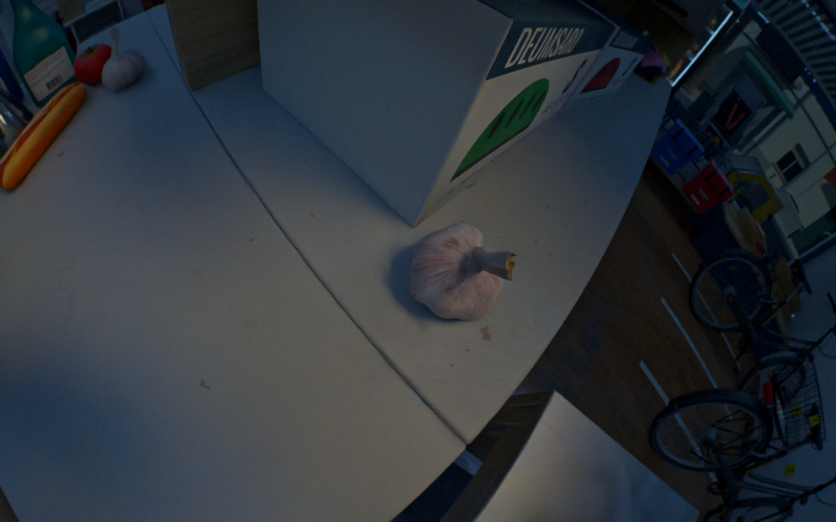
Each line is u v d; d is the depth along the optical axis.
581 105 0.369
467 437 0.155
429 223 0.213
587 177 0.293
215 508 0.106
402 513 0.598
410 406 0.157
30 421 0.078
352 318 0.174
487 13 0.085
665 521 0.194
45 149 0.153
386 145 0.173
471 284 0.157
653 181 2.133
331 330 0.166
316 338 0.162
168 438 0.115
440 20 0.099
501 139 0.200
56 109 0.149
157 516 0.091
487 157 0.210
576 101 0.339
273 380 0.147
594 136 0.346
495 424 0.302
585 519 0.193
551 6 0.121
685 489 0.953
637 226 1.731
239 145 0.208
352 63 0.147
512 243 0.223
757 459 0.537
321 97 0.187
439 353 0.174
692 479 0.986
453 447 0.151
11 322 0.096
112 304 0.135
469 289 0.156
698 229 1.889
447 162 0.152
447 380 0.168
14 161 0.115
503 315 0.195
